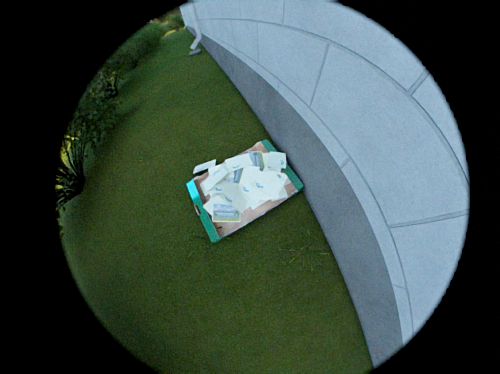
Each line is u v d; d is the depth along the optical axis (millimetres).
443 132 75
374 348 319
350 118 237
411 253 178
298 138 503
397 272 222
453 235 84
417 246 162
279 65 348
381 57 100
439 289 96
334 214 476
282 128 594
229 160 711
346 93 209
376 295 317
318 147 408
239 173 717
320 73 235
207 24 732
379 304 301
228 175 703
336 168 367
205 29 902
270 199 683
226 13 357
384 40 75
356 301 470
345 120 254
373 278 327
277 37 259
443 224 104
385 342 245
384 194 230
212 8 422
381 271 285
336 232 505
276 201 679
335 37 137
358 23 83
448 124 63
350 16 81
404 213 188
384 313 272
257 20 258
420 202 147
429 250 133
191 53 1439
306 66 257
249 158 721
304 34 185
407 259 190
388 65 99
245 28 345
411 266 178
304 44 209
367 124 204
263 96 604
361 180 287
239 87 910
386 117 158
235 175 710
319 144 395
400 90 108
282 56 305
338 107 252
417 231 161
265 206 673
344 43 134
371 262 327
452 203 85
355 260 418
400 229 204
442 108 62
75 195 662
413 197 160
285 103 458
